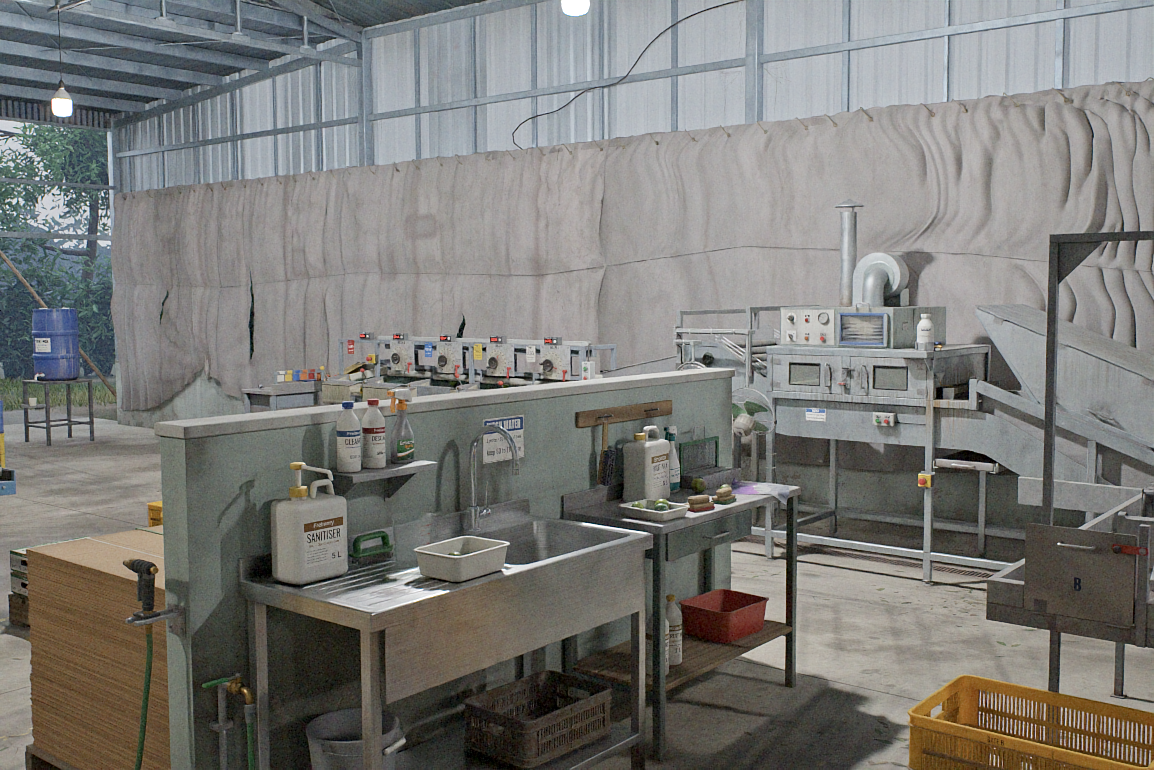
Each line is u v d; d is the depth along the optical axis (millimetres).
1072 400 5928
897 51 8097
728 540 4326
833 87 8436
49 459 11626
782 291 8538
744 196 8703
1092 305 7157
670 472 4595
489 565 3232
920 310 6819
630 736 3757
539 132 10209
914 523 7366
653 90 9411
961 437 6308
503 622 3213
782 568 6872
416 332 11036
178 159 13734
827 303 8364
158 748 3394
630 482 4398
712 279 8936
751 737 4264
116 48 11744
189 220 13307
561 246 9885
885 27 8141
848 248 7355
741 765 4012
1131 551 3185
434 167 10785
